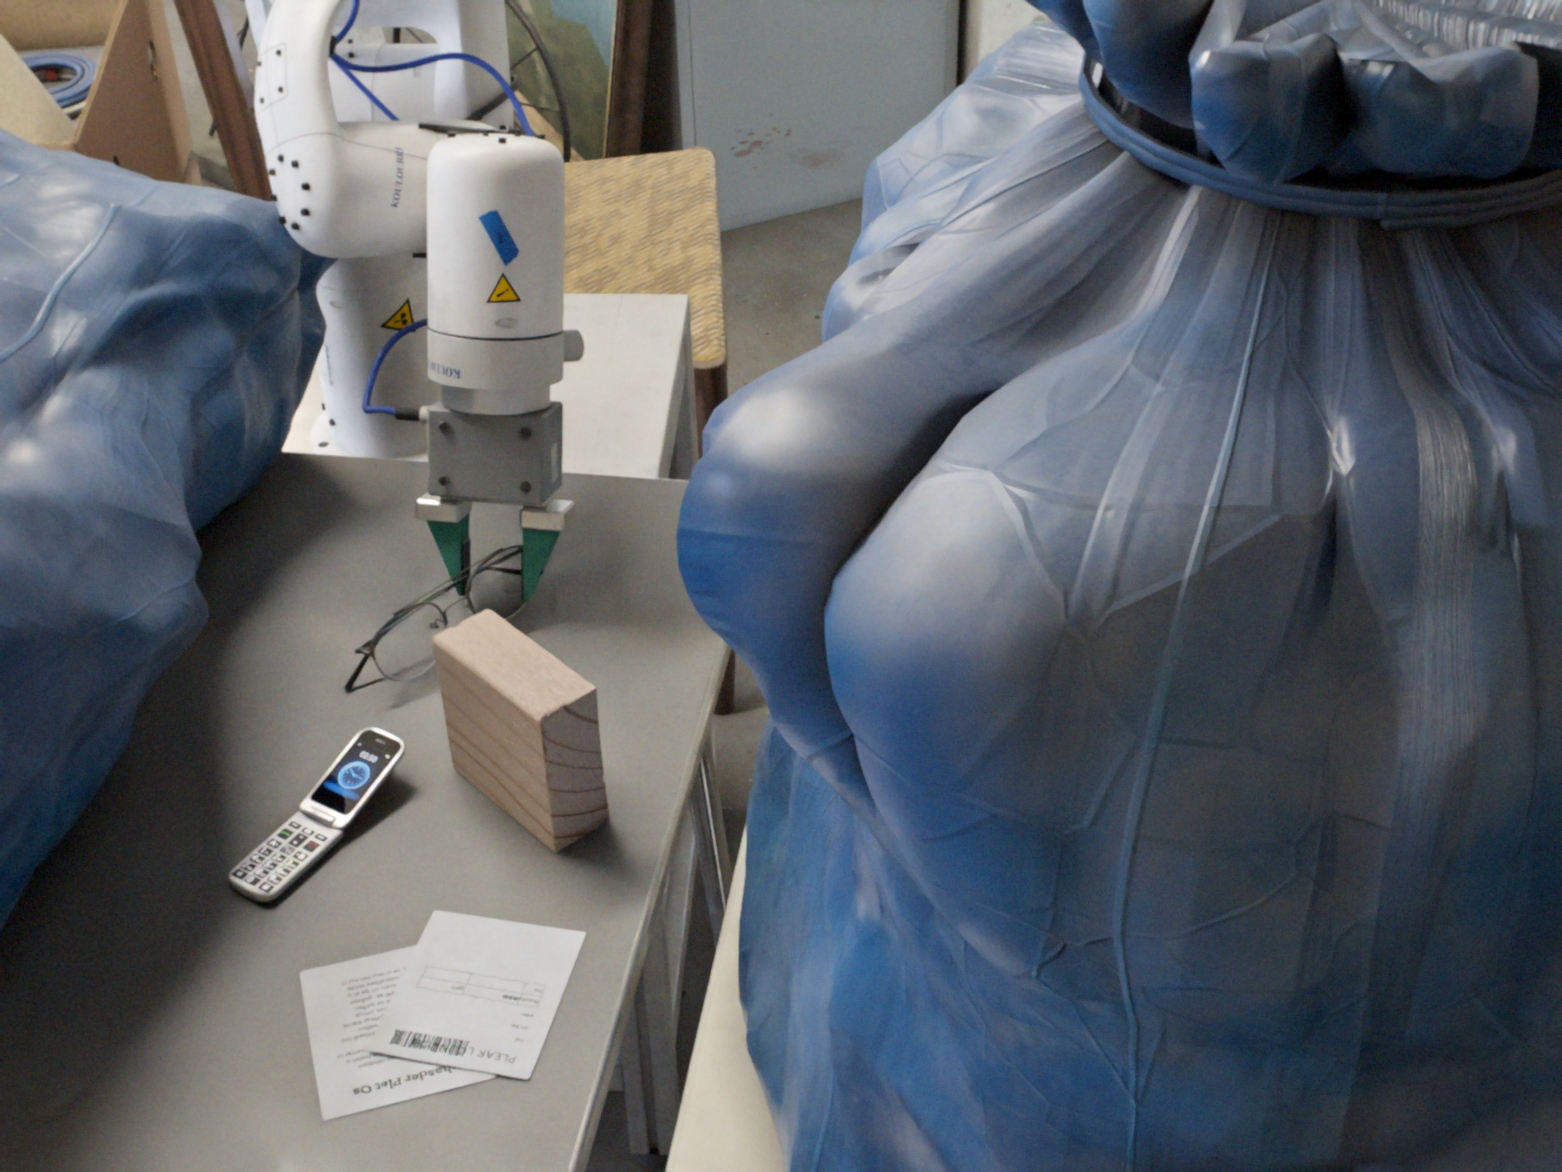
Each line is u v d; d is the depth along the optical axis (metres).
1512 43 0.553
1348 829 0.502
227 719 1.113
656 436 1.562
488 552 1.231
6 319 1.054
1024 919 0.524
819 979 0.742
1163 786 0.495
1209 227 0.615
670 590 1.198
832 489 0.530
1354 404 0.542
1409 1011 0.520
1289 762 0.497
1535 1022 0.544
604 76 2.984
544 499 1.136
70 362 1.060
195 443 1.122
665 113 3.030
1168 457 0.515
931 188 0.735
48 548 0.910
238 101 1.777
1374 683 0.501
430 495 1.143
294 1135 0.890
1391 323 0.580
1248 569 0.497
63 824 0.954
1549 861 0.514
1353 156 0.580
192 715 1.116
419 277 1.460
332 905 1.000
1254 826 0.497
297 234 1.118
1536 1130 0.561
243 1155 0.883
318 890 1.008
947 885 0.532
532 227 1.084
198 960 0.973
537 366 1.109
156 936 0.986
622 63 2.844
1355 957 0.513
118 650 0.932
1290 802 0.498
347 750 1.062
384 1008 0.946
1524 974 0.534
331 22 1.095
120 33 1.983
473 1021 0.938
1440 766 0.491
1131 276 0.619
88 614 0.913
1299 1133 0.555
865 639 0.511
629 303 1.727
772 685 0.554
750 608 0.553
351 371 1.479
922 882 0.550
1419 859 0.495
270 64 1.105
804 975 0.764
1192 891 0.503
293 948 0.978
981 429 0.540
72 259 1.104
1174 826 0.496
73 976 0.966
